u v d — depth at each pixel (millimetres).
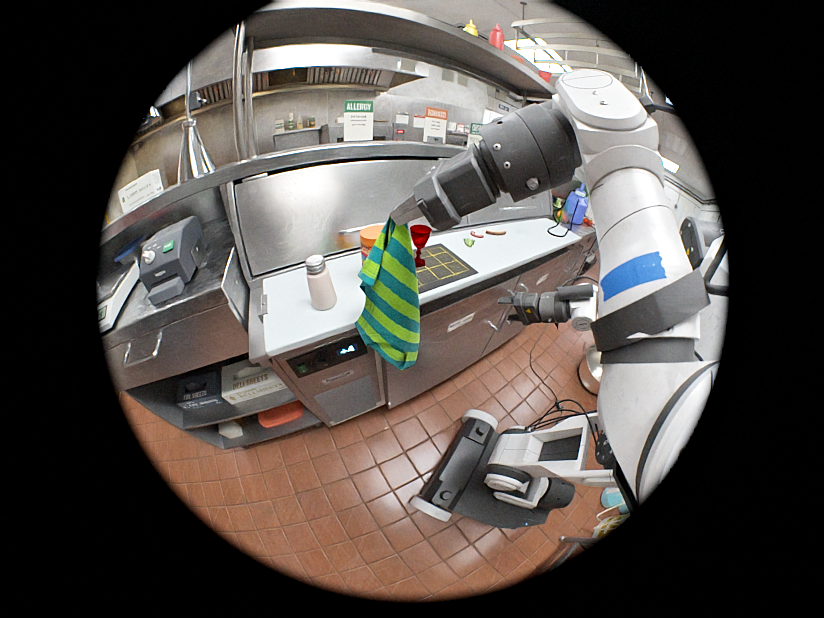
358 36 438
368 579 334
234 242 434
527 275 850
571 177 149
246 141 1853
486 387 1256
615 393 68
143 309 219
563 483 510
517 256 660
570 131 122
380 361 713
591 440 872
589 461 763
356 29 382
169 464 429
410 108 2699
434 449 946
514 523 496
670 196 2979
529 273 851
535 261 898
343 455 877
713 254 88
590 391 1130
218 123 1465
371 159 800
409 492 754
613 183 90
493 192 190
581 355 1434
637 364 60
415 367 783
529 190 170
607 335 83
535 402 1152
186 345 306
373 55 1258
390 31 416
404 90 2457
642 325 62
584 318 407
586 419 331
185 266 283
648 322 59
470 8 786
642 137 62
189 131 260
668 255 57
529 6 529
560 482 516
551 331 1644
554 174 148
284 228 489
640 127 60
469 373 1336
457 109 3033
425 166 650
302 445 875
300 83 1699
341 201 549
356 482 771
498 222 877
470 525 600
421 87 2521
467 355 1030
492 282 744
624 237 82
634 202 76
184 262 281
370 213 598
